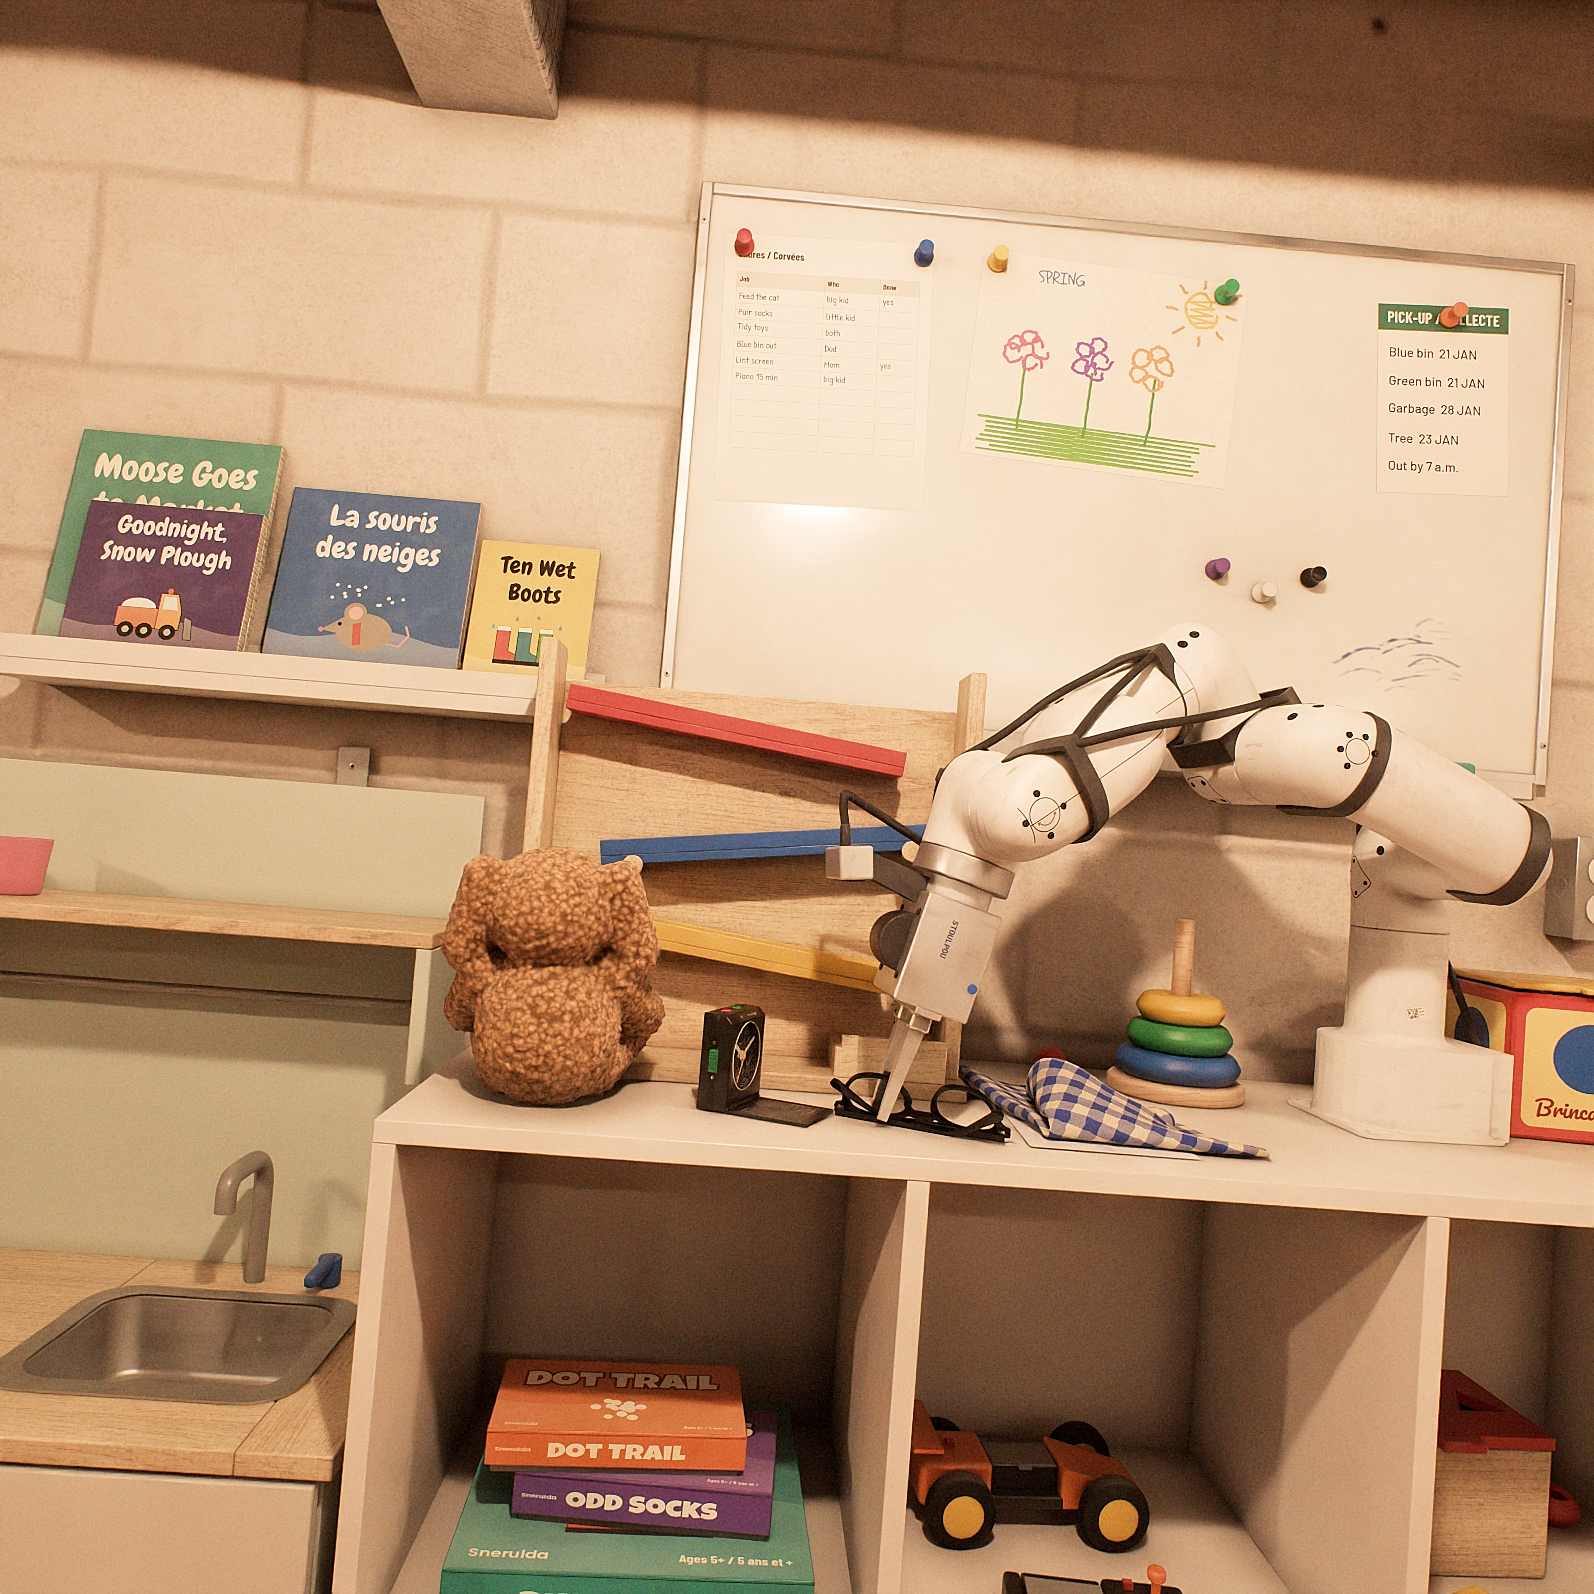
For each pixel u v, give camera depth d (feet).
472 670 3.812
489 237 4.018
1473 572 4.046
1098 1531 3.302
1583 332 4.137
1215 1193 2.698
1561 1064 3.390
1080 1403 3.930
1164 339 4.034
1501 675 4.038
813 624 3.964
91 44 3.993
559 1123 2.729
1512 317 4.080
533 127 4.035
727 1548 2.935
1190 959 3.647
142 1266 3.758
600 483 4.004
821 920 3.525
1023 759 2.835
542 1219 3.890
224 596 3.765
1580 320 4.138
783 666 3.956
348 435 3.980
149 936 3.870
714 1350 3.895
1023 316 4.020
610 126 4.044
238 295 3.983
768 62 4.070
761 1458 3.127
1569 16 4.173
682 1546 2.928
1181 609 4.008
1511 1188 2.820
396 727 3.955
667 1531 2.979
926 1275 3.926
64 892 3.770
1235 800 3.226
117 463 3.899
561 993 2.801
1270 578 4.021
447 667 3.803
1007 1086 3.453
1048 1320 3.935
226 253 3.986
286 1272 3.800
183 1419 2.870
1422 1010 3.342
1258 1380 3.480
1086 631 3.994
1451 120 4.146
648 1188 3.905
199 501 3.881
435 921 3.776
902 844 3.376
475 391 4.000
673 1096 3.090
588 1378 3.262
